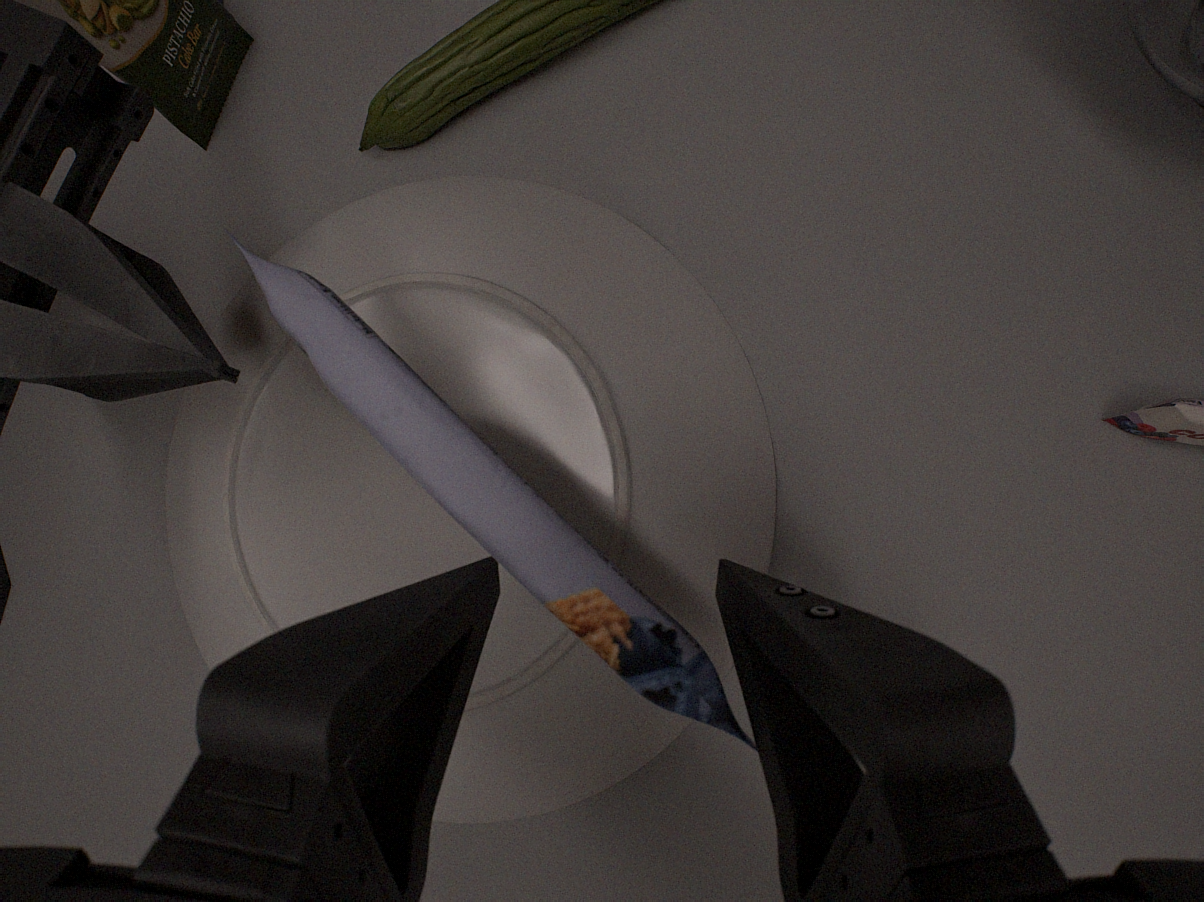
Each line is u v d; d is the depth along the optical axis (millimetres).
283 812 61
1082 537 224
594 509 223
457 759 220
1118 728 213
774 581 122
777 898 222
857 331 240
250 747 66
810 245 245
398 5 278
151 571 260
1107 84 239
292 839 58
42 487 272
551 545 123
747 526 227
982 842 57
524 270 233
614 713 219
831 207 246
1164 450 222
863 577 232
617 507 219
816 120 250
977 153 242
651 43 261
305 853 57
